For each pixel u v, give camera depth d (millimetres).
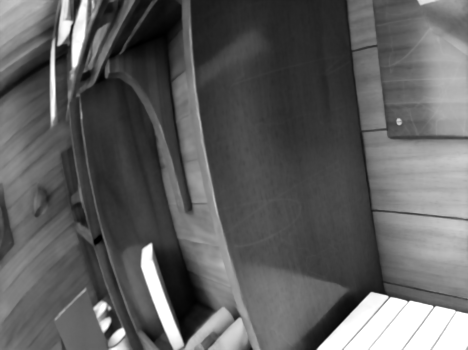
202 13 180
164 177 684
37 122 567
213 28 195
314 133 327
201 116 213
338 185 373
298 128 308
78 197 601
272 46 254
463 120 315
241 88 240
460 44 278
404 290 467
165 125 541
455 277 422
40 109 561
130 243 630
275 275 315
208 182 238
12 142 439
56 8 284
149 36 412
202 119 215
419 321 378
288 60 275
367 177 416
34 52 341
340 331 377
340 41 326
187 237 729
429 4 255
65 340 559
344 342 362
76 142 429
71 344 581
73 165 844
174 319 690
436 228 404
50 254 802
